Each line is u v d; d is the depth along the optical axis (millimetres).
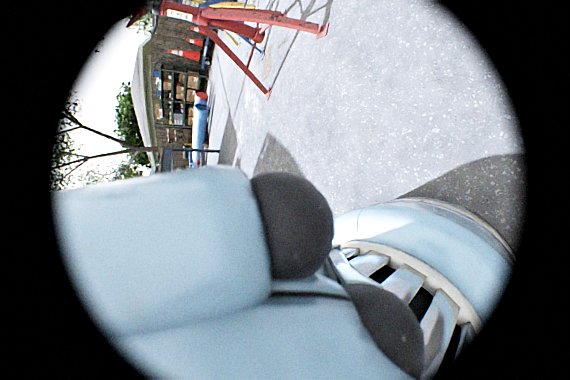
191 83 4403
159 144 6173
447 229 169
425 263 172
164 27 3249
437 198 310
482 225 194
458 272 143
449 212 215
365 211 271
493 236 167
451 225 171
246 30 670
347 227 285
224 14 541
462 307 122
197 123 3341
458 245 151
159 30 3249
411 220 203
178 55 4017
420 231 188
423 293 159
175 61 4115
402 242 202
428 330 100
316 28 578
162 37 3429
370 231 245
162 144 6237
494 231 191
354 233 269
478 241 144
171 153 2136
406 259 180
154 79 4237
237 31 662
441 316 112
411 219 204
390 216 228
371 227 245
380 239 228
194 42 3532
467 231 158
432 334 97
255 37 707
